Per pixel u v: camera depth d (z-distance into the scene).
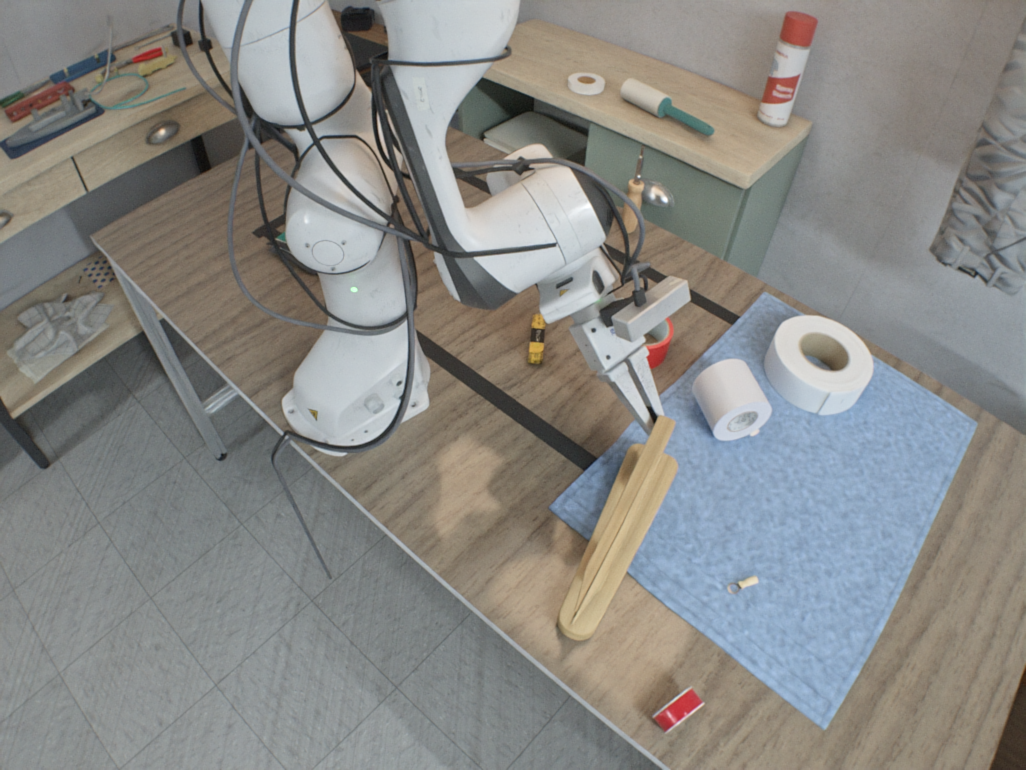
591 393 0.942
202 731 1.316
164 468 1.765
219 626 1.480
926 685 0.662
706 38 1.375
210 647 1.445
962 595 0.733
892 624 0.714
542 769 1.297
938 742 0.618
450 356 0.984
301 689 1.394
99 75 1.531
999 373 1.320
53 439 1.816
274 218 1.208
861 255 1.424
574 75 1.372
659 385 0.954
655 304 0.642
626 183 1.383
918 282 1.356
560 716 1.372
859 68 1.180
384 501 0.823
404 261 0.655
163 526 1.647
